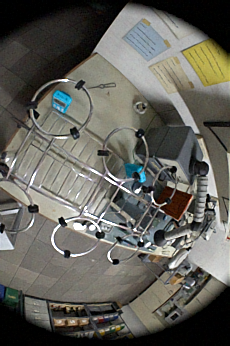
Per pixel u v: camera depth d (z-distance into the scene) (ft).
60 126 1.500
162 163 1.597
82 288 5.517
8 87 2.743
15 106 3.037
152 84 1.549
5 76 2.564
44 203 1.581
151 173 2.227
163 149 1.514
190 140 1.338
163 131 1.707
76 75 1.420
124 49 1.184
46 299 4.658
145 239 2.131
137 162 2.048
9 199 3.457
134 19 0.672
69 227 1.784
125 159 1.956
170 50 0.852
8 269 3.572
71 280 5.067
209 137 1.598
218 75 0.705
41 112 1.363
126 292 7.686
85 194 1.798
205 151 1.827
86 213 0.685
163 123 2.164
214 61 0.609
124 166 1.970
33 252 4.045
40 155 1.465
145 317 6.133
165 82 1.348
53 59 3.104
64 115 1.491
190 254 5.583
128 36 0.936
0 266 3.386
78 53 3.377
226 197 2.428
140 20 0.656
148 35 0.808
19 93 2.982
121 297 7.688
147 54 1.082
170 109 1.780
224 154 1.563
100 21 3.175
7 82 2.671
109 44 1.197
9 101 2.898
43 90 3.301
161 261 8.367
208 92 0.995
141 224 1.219
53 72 3.259
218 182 2.305
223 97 0.872
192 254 5.479
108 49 1.300
